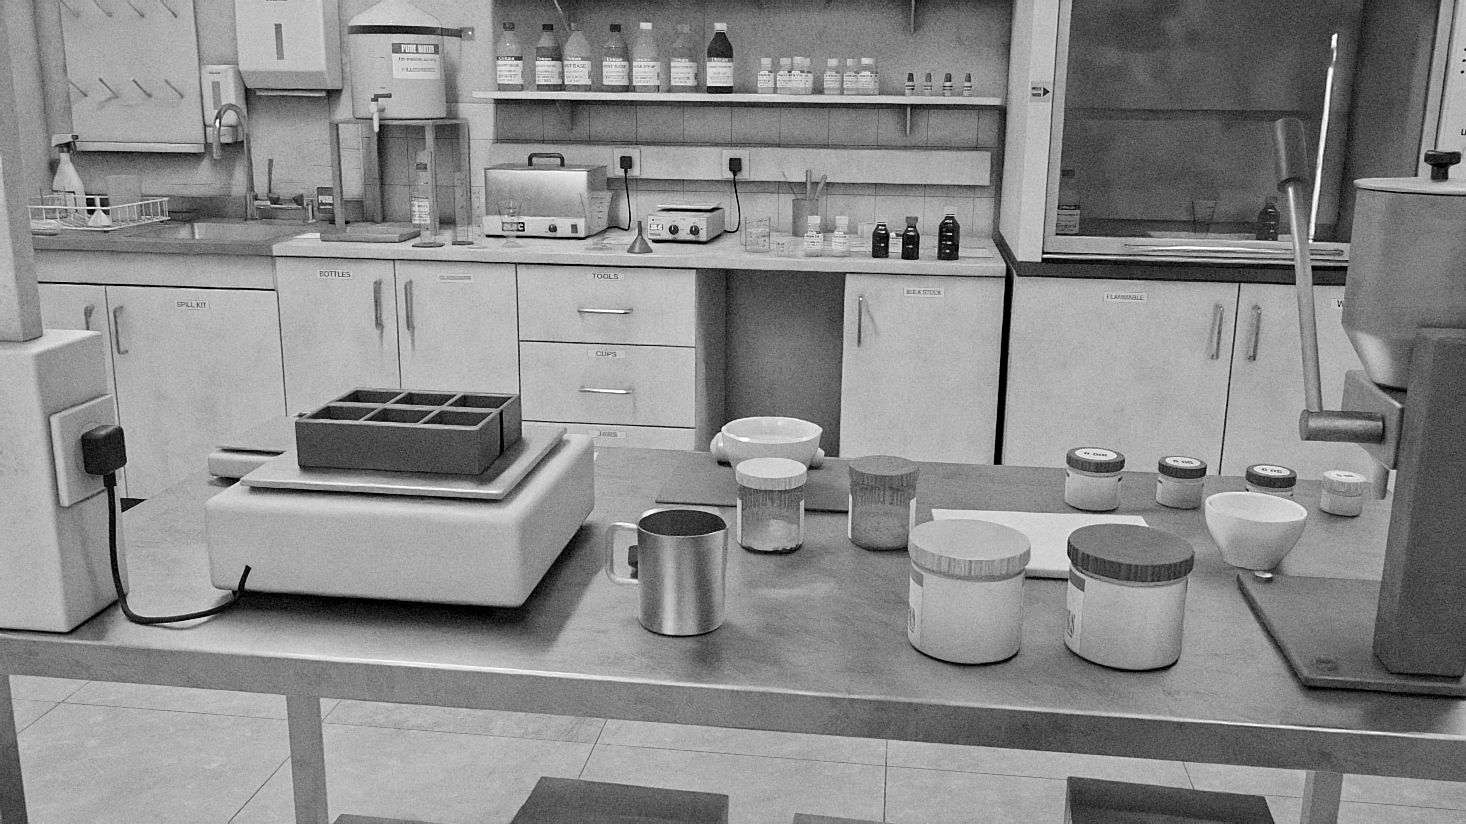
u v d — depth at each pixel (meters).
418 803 2.477
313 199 4.262
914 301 3.454
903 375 3.505
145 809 2.447
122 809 2.447
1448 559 1.062
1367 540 1.451
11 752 1.251
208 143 4.279
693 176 4.034
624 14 4.002
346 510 1.211
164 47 4.206
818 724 1.085
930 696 1.072
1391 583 1.096
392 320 3.663
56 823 2.399
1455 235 1.057
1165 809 1.584
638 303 3.556
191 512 1.504
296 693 1.145
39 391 1.122
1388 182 1.096
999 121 3.929
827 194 4.040
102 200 4.362
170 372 3.792
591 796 1.712
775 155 3.985
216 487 1.596
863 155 3.950
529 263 3.639
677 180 4.092
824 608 1.249
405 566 1.212
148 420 3.839
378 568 1.217
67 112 4.319
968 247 3.730
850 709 1.078
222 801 2.477
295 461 1.304
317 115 4.208
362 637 1.174
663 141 4.069
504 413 1.336
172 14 4.158
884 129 3.971
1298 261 1.176
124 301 3.759
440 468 1.267
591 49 4.041
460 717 2.812
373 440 1.269
